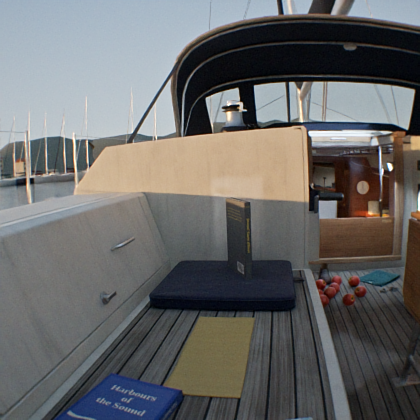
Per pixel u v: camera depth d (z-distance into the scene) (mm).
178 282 1105
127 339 806
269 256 1340
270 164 1292
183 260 1401
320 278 2338
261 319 897
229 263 1217
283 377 618
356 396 1056
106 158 1399
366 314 1752
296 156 1271
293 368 647
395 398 976
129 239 1051
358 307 1861
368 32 1840
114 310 890
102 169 1408
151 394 547
